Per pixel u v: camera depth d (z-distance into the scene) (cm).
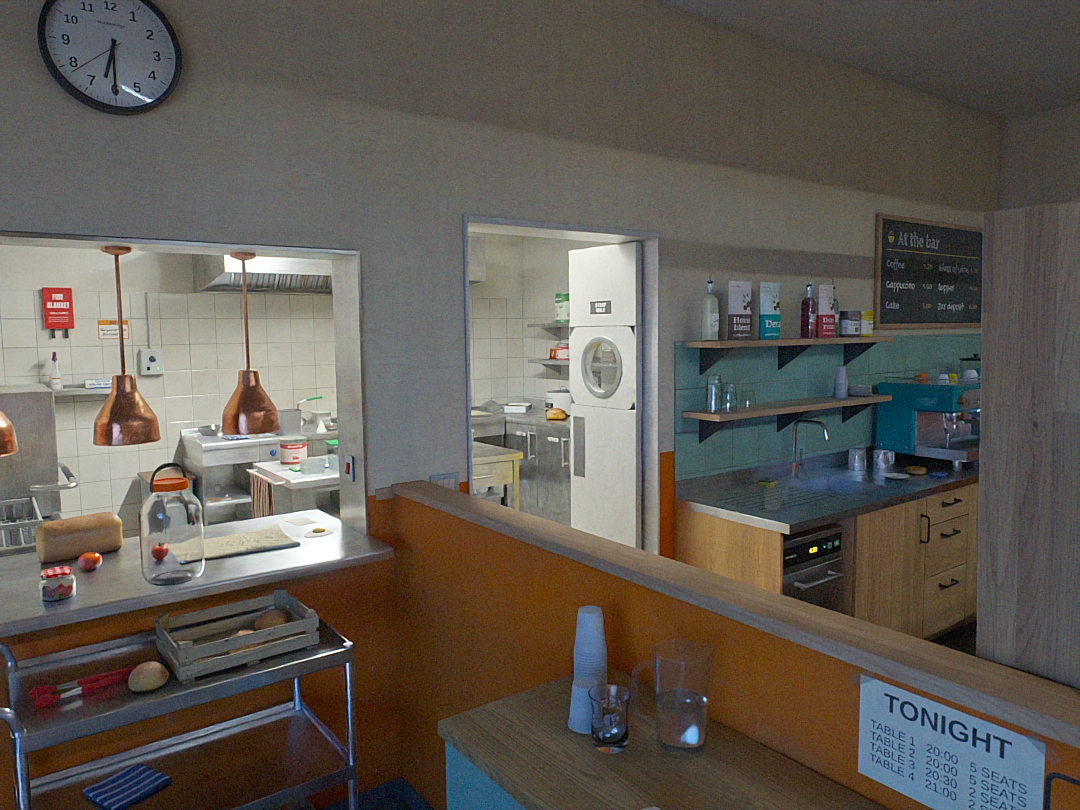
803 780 130.9
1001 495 116.4
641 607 167.6
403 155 260.0
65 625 209.4
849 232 420.2
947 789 115.3
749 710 145.1
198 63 220.2
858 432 436.6
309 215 242.2
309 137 240.6
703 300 338.1
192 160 220.9
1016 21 351.0
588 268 363.4
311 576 250.2
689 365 349.4
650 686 166.9
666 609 161.4
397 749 273.3
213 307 603.8
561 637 192.1
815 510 323.1
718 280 358.9
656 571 165.9
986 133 507.2
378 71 252.7
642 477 349.3
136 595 203.0
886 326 443.7
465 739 145.3
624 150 319.0
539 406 764.3
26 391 322.6
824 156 402.1
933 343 481.2
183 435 588.1
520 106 286.9
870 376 440.3
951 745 114.4
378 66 252.6
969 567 400.8
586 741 144.1
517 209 289.0
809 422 381.9
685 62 336.9
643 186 326.7
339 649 209.0
